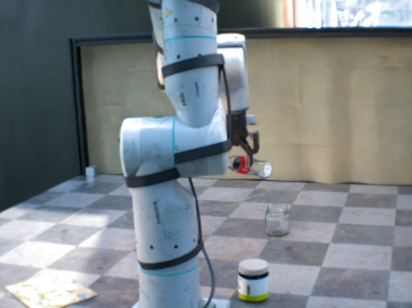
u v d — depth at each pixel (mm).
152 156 1127
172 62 1128
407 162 2212
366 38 2150
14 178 4624
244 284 1335
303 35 2166
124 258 1641
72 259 1645
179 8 1110
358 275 1450
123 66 2496
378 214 1904
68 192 2345
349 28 2106
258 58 2308
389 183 2245
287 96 2299
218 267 1552
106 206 2137
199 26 1114
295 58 2258
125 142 1127
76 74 2503
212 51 1135
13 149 4564
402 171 2223
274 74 2292
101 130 2586
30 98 4404
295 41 2242
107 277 1516
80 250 1712
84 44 2459
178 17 1112
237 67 1442
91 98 2572
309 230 1794
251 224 1877
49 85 4322
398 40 2115
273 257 1600
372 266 1498
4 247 1752
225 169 1151
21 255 1684
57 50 4234
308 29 2155
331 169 2291
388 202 2023
